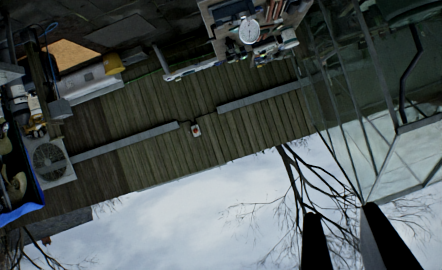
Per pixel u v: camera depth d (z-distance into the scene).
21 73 2.369
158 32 4.264
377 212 0.064
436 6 1.591
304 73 4.936
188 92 5.030
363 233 0.069
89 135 5.146
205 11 1.515
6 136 4.238
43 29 2.962
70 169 5.042
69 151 5.165
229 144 5.029
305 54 3.106
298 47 3.109
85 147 5.155
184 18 4.066
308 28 3.296
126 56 4.533
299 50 3.110
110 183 5.153
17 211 3.894
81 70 4.591
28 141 5.002
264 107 4.981
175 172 5.085
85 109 5.129
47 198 5.218
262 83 4.966
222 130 5.033
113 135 5.117
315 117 4.947
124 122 5.103
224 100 5.010
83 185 5.178
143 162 5.107
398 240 0.057
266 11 1.730
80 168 5.174
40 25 2.856
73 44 3.590
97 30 3.463
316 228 0.065
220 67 4.994
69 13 2.858
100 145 5.143
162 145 5.084
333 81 4.910
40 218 5.246
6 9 2.351
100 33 3.575
